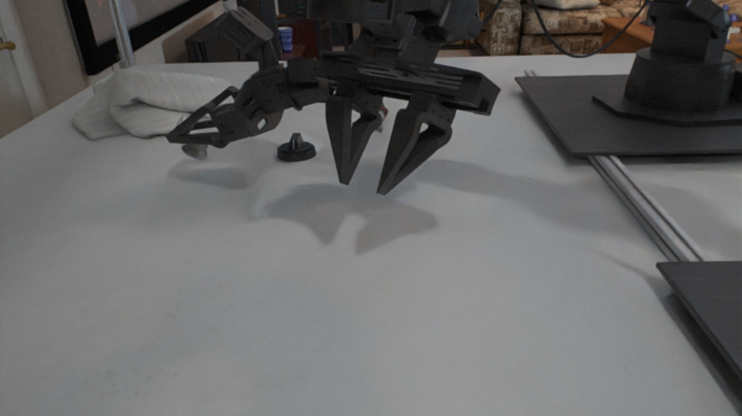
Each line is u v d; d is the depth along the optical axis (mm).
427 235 607
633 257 559
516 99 1029
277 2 5514
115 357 450
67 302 516
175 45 3036
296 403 403
